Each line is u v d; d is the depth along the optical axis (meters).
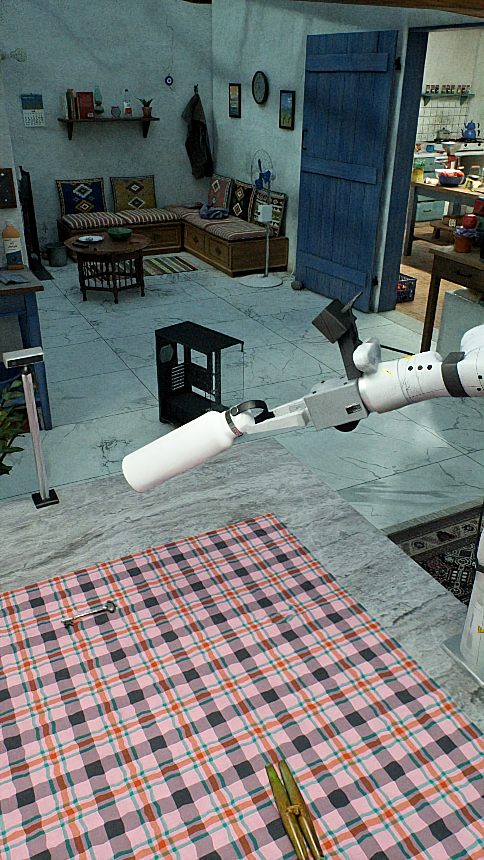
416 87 4.724
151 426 3.655
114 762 1.101
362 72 4.814
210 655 1.306
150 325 5.118
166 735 1.147
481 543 1.173
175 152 7.336
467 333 0.958
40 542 1.615
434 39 8.159
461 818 1.024
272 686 1.242
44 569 1.528
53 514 1.718
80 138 6.844
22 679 1.249
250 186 6.761
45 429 3.596
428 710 1.197
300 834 0.982
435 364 0.948
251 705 1.204
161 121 7.129
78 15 6.374
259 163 5.697
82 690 1.229
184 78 7.048
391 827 1.011
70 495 1.796
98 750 1.120
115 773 1.084
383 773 1.089
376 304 5.414
